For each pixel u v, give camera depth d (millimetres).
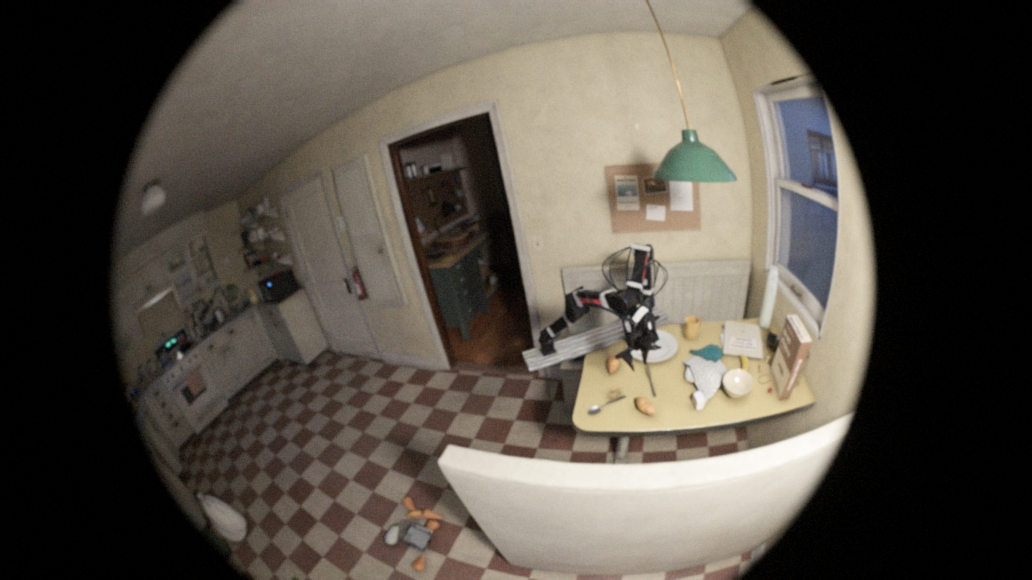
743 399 815
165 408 1489
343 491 1556
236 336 2816
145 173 626
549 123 1640
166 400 1544
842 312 450
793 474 278
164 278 1901
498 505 626
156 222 1456
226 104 800
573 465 535
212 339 2448
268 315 3082
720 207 1436
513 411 2151
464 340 3257
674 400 979
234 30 349
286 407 2511
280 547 954
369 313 2912
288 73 912
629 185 1613
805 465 256
